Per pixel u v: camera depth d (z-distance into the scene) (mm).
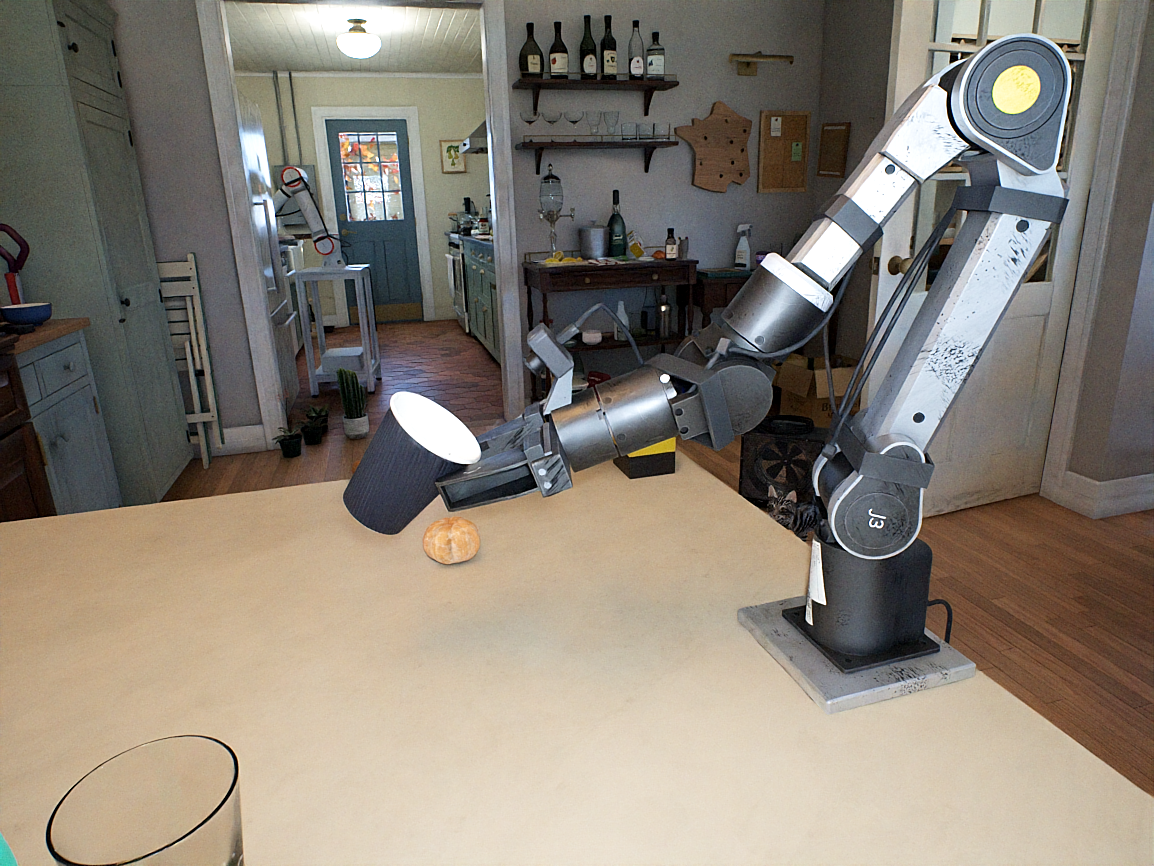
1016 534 2447
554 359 511
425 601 680
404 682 563
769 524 820
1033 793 438
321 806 446
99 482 2259
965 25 3966
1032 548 2345
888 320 2279
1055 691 1666
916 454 489
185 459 3145
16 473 1484
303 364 5621
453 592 695
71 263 2432
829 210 474
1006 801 433
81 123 2365
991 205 453
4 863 198
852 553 518
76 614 674
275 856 412
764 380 504
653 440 530
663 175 3747
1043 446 2705
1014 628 1915
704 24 3589
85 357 2237
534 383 3817
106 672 585
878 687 520
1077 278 2509
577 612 654
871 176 464
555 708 529
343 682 565
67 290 2451
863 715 511
